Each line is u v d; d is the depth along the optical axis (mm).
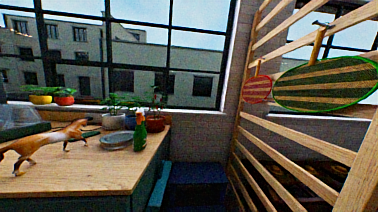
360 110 222
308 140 311
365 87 204
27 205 222
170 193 606
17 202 220
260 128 845
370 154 200
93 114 665
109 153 375
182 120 776
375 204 201
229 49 775
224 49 798
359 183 210
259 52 727
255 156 893
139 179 286
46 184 244
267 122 479
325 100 261
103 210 240
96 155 360
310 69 302
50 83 746
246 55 724
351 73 224
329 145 265
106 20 702
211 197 819
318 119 845
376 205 202
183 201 808
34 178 258
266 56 529
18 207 221
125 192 245
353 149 970
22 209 223
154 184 461
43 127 503
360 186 208
